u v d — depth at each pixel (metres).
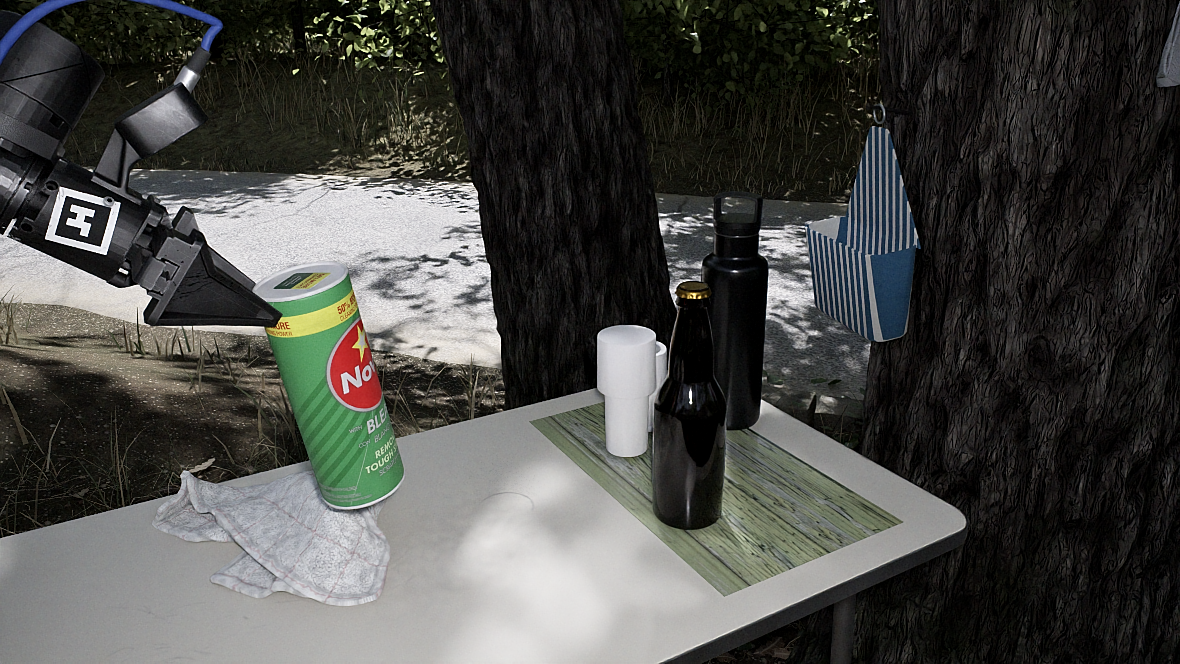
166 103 0.499
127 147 0.504
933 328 1.166
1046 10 0.939
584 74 1.847
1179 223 0.979
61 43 0.481
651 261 2.040
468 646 0.640
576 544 0.761
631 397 0.864
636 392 0.863
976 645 1.217
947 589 1.225
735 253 0.893
